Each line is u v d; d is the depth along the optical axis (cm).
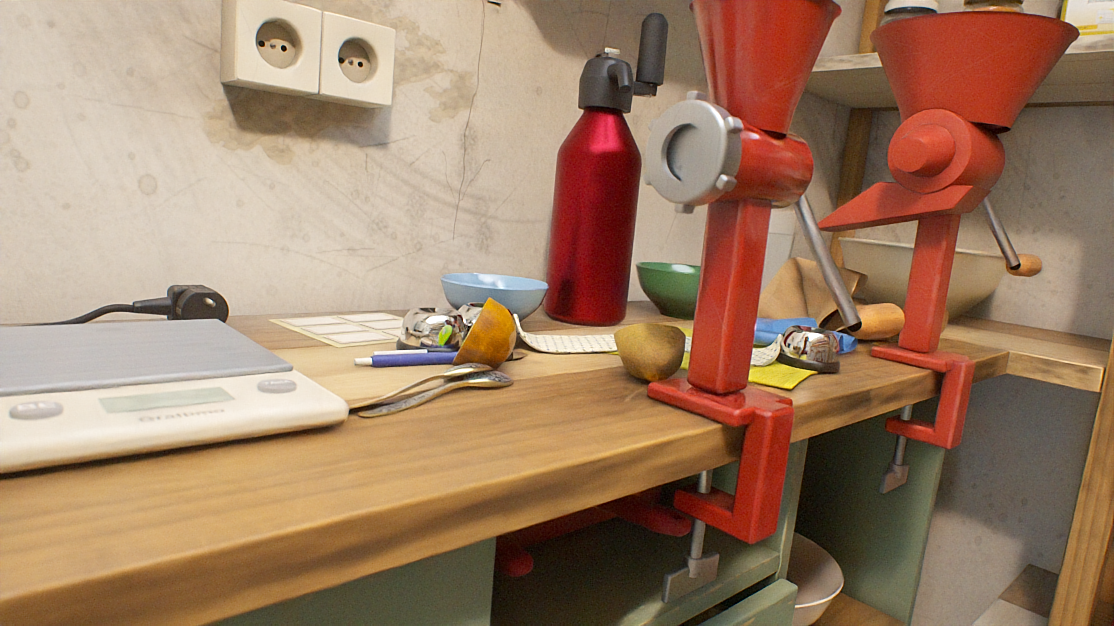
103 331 44.1
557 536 64.0
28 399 31.7
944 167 64.4
